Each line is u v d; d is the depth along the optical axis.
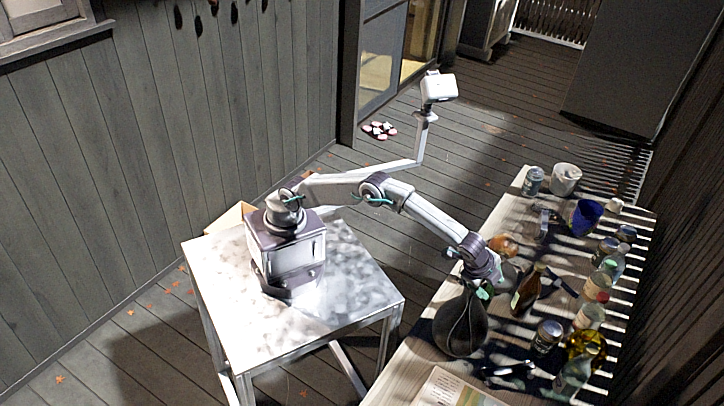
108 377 2.241
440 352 1.408
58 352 2.278
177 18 2.082
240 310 1.439
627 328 1.746
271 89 2.820
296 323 1.416
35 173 1.833
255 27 2.501
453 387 1.299
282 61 2.800
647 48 3.630
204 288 1.492
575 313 1.539
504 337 1.458
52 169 1.884
